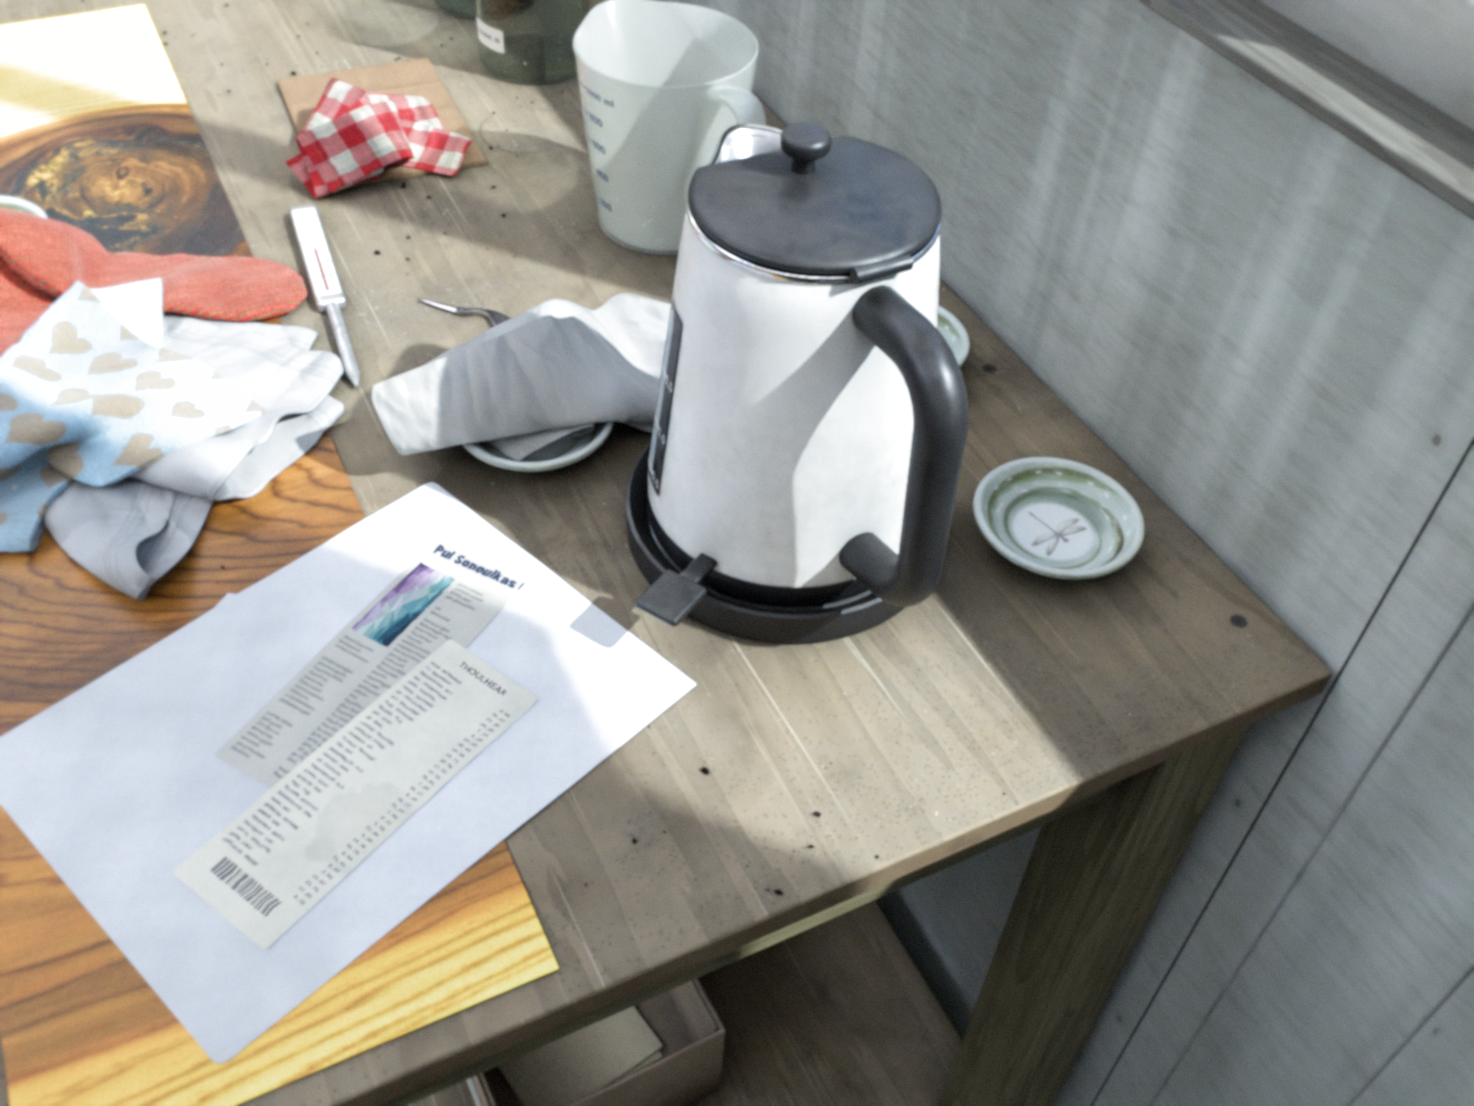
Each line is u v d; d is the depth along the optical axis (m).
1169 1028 0.994
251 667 0.691
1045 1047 1.026
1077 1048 1.070
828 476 0.660
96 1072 0.545
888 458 0.670
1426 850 0.711
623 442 0.827
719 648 0.717
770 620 0.706
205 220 0.972
